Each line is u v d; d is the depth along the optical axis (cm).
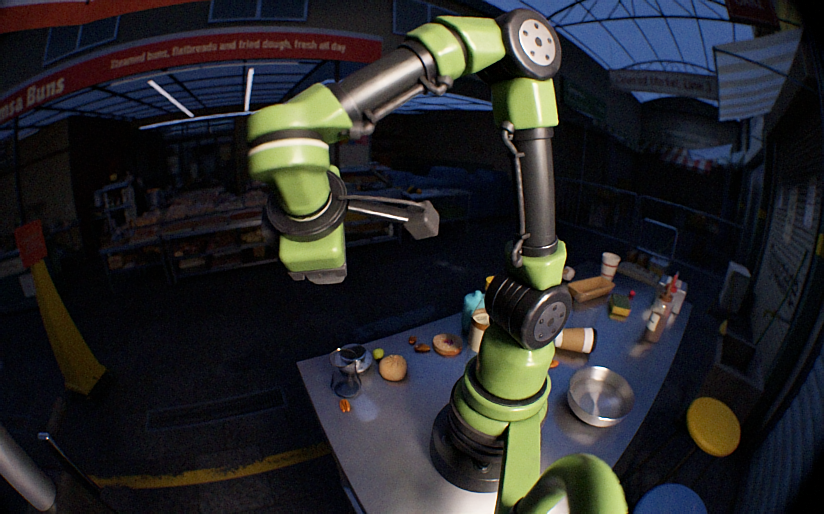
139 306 238.6
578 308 79.7
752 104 121.5
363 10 322.0
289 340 217.5
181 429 120.4
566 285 95.2
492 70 20.3
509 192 613.1
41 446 53.4
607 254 99.2
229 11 238.9
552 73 18.5
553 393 49.1
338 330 234.3
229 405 147.0
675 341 56.5
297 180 18.0
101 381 122.8
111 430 98.6
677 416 110.1
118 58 98.0
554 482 11.9
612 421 35.1
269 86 503.3
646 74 363.4
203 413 136.3
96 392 114.1
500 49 17.1
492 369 30.1
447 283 320.0
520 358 28.1
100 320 200.0
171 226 291.9
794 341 42.8
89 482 11.6
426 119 865.2
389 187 426.7
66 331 102.0
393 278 331.6
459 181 537.4
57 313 96.6
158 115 585.3
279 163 15.1
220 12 233.7
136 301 247.1
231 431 128.9
